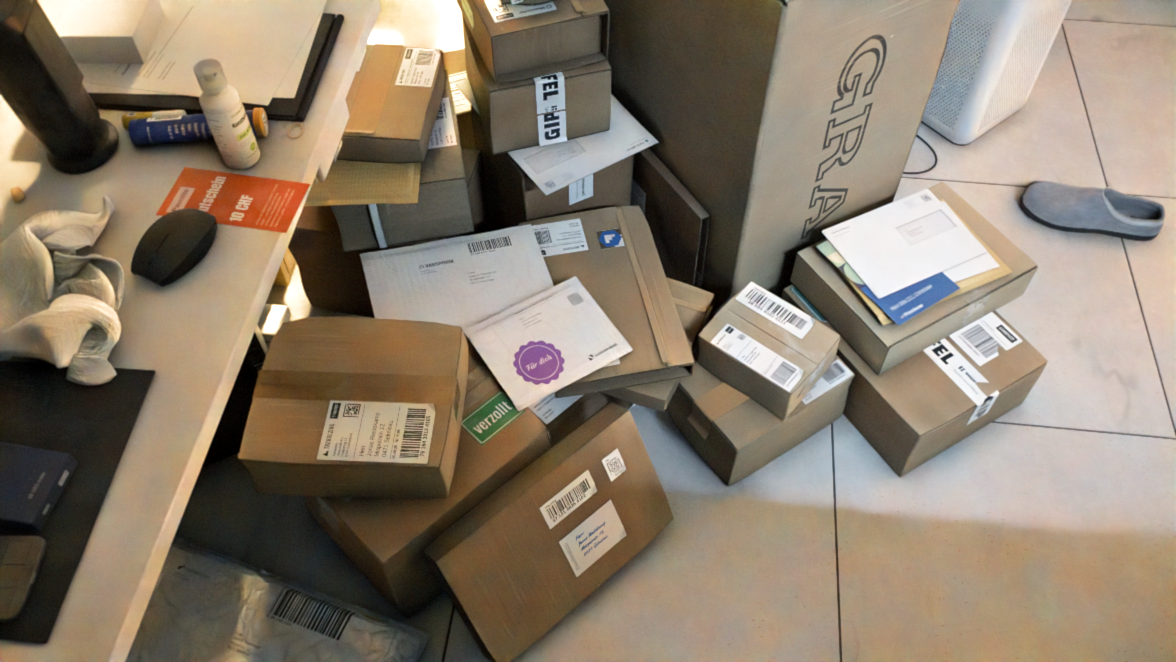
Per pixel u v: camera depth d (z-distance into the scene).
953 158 2.140
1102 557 1.592
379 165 1.584
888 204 1.729
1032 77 2.140
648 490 1.555
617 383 1.577
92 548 0.832
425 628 1.523
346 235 1.639
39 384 0.924
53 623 0.792
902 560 1.589
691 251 1.760
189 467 0.882
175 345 0.958
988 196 2.072
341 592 1.557
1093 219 1.976
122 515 0.851
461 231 1.684
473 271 1.632
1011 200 2.065
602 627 1.524
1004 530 1.620
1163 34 2.396
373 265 1.621
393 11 2.451
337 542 1.576
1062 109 2.234
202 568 1.504
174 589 1.483
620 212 1.752
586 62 1.610
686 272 1.817
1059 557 1.592
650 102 1.709
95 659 0.777
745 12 1.348
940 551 1.598
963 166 2.125
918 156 2.143
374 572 1.439
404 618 1.532
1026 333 1.859
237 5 1.264
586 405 1.616
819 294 1.688
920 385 1.627
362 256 1.636
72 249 0.981
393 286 1.598
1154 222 1.955
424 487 1.372
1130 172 2.114
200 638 1.440
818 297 1.695
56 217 1.024
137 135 1.103
